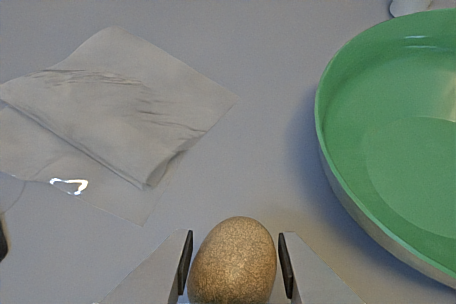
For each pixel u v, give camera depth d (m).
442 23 0.307
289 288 0.138
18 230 0.288
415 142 0.316
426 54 0.325
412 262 0.216
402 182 0.296
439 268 0.195
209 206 0.295
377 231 0.216
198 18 0.420
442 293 0.259
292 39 0.399
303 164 0.314
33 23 0.417
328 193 0.299
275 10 0.425
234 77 0.371
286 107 0.349
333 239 0.279
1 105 0.355
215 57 0.387
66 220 0.291
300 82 0.365
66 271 0.270
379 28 0.296
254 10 0.426
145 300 0.120
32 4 0.433
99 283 0.265
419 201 0.287
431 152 0.311
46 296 0.262
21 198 0.302
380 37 0.303
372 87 0.324
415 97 0.330
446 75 0.328
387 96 0.327
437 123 0.326
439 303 0.256
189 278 0.158
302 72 0.372
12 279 0.269
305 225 0.285
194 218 0.289
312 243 0.277
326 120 0.294
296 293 0.130
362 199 0.273
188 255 0.155
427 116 0.330
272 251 0.157
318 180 0.306
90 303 0.258
